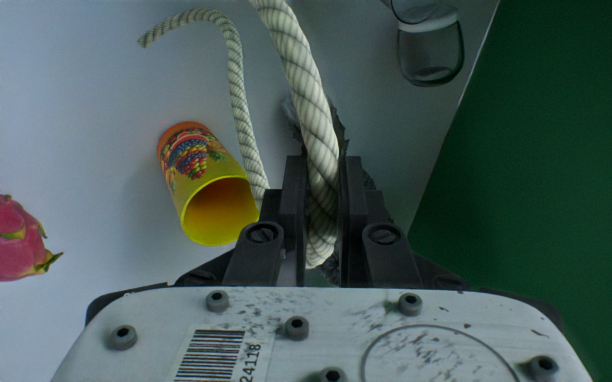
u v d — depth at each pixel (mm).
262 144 599
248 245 131
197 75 513
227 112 553
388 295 104
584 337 582
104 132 499
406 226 827
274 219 152
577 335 590
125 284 614
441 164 764
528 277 643
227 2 487
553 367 83
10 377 607
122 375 85
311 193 171
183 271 648
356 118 647
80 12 431
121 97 488
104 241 567
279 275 139
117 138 509
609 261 552
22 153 472
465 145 721
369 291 106
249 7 500
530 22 618
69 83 458
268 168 623
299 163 167
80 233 547
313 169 166
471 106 707
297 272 152
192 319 97
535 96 618
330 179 166
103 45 455
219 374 83
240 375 83
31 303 565
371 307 100
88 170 512
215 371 84
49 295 571
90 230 551
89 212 538
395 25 597
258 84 552
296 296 104
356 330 93
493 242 688
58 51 440
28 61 433
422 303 98
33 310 571
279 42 167
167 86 504
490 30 670
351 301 102
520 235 650
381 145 696
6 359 590
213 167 453
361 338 91
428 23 540
